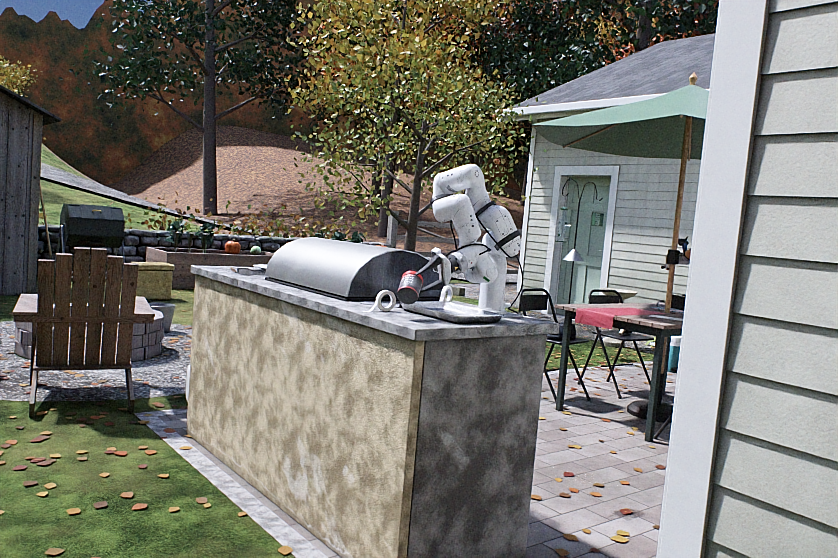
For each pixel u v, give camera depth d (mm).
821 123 1259
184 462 3370
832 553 1237
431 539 2380
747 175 1359
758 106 1351
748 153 1353
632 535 2966
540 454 3929
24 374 4692
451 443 2387
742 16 1365
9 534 2536
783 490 1302
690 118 4852
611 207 9564
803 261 1285
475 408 2438
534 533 2905
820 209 1262
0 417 3797
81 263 3864
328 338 2655
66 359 4101
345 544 2541
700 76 9058
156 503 2894
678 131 5434
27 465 3176
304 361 2795
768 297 1329
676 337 6654
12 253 7948
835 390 1234
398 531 2295
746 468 1357
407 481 2285
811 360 1268
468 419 2423
